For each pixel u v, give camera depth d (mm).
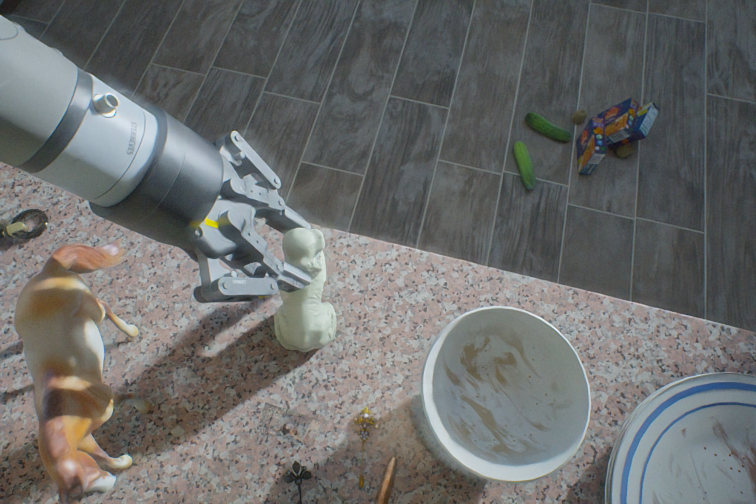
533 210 1538
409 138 1637
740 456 423
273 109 1681
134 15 1841
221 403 455
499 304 490
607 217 1530
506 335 446
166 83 1722
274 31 1813
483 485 429
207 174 300
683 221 1525
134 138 267
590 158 1502
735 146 1629
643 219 1528
